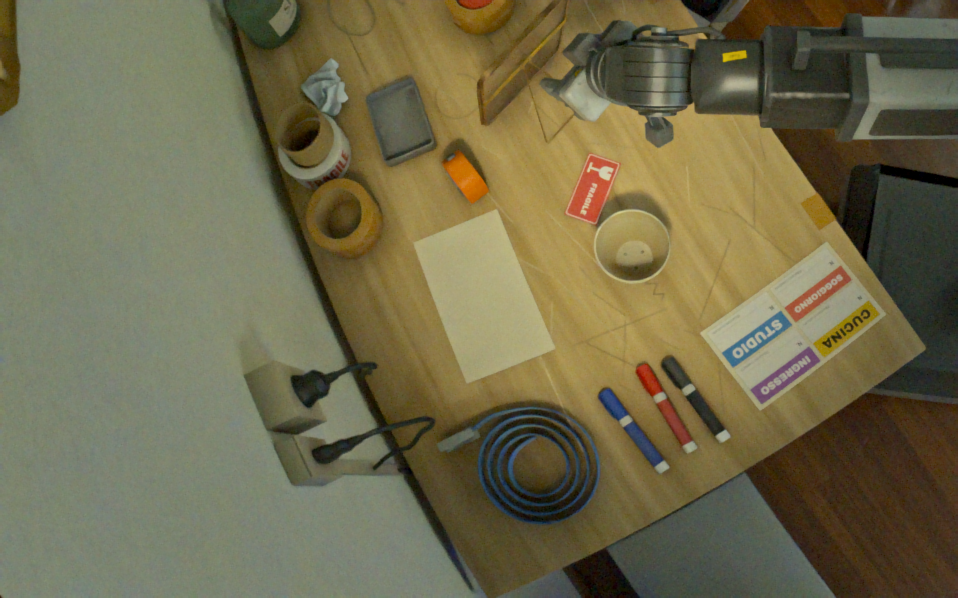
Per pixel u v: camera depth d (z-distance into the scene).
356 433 0.872
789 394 1.004
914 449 1.624
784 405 0.996
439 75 1.226
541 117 1.197
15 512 0.231
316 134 1.166
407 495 0.898
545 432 0.968
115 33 0.732
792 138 2.009
